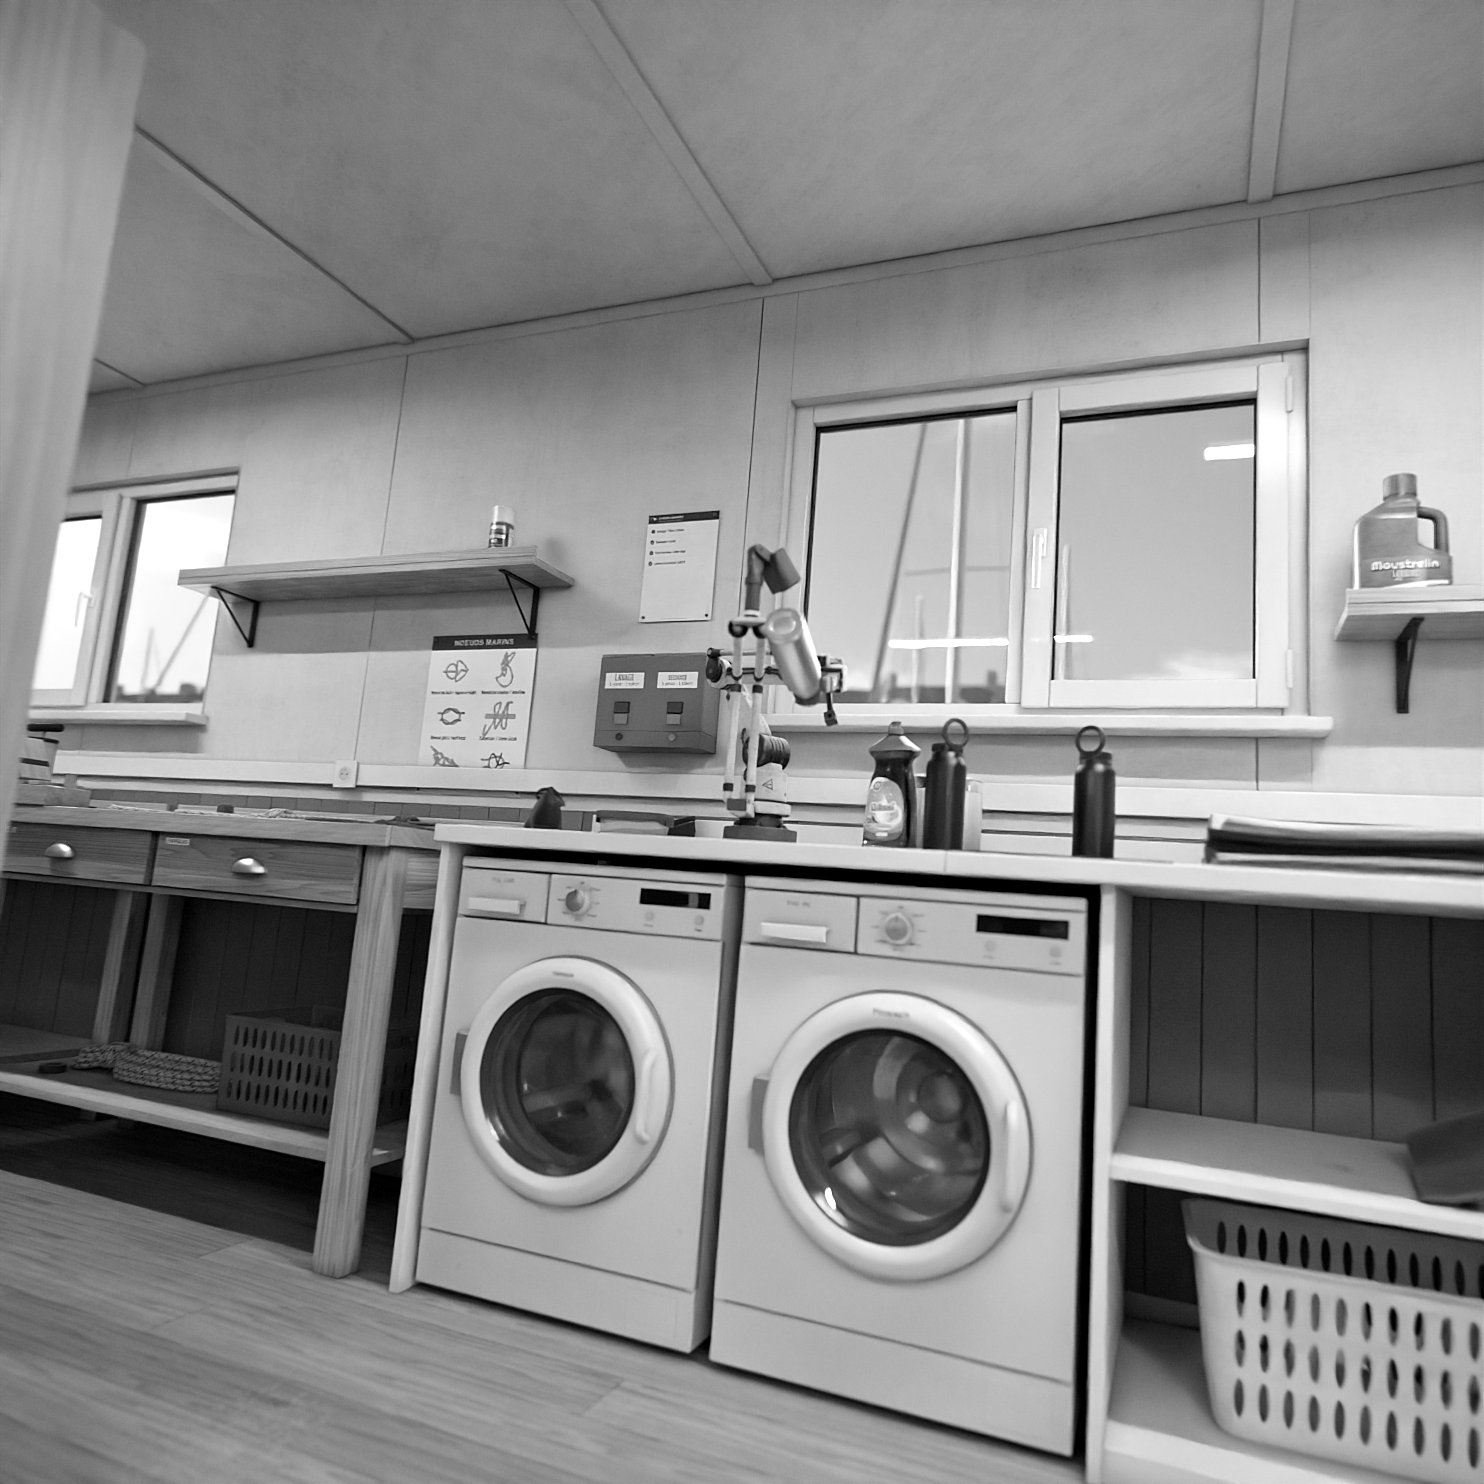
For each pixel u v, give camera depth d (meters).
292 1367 1.724
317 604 3.300
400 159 2.485
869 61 2.089
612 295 2.986
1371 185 2.303
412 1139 2.104
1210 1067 2.140
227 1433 1.512
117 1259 2.121
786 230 2.636
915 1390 1.698
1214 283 2.402
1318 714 2.175
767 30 2.034
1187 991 2.179
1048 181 2.389
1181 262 2.439
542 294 3.009
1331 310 2.296
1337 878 1.538
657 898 2.018
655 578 2.835
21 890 3.600
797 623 1.765
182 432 3.681
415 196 2.616
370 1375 1.717
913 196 2.474
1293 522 2.291
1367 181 2.308
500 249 2.809
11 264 1.238
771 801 2.231
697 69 2.144
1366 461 2.219
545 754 2.883
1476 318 2.185
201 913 3.265
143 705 3.584
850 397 2.731
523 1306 1.991
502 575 2.881
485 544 3.084
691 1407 1.694
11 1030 3.334
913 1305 1.719
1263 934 2.143
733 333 2.877
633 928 2.028
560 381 3.078
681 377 2.918
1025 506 2.525
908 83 2.137
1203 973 2.173
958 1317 1.690
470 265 2.894
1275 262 2.358
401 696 3.110
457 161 2.476
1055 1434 1.612
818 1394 1.773
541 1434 1.576
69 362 1.303
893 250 2.683
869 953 1.840
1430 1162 1.683
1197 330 2.399
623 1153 1.911
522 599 3.000
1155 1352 1.932
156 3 2.083
